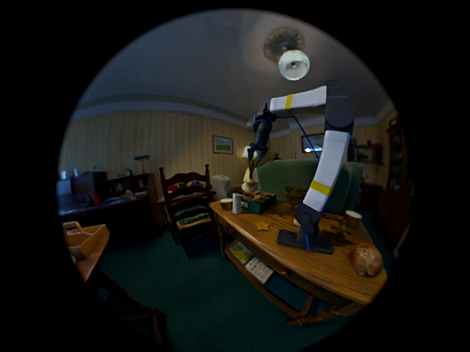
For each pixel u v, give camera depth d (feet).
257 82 2.882
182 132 4.331
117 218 1.739
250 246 1.073
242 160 7.771
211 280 1.653
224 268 2.091
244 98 4.303
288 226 0.999
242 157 7.204
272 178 2.083
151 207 2.821
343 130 0.261
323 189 0.475
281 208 1.554
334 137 0.329
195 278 1.643
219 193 5.203
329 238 0.591
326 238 0.584
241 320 0.633
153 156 3.560
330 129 0.333
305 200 0.601
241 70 2.165
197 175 2.176
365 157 2.512
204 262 2.266
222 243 2.213
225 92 3.694
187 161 4.903
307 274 0.363
